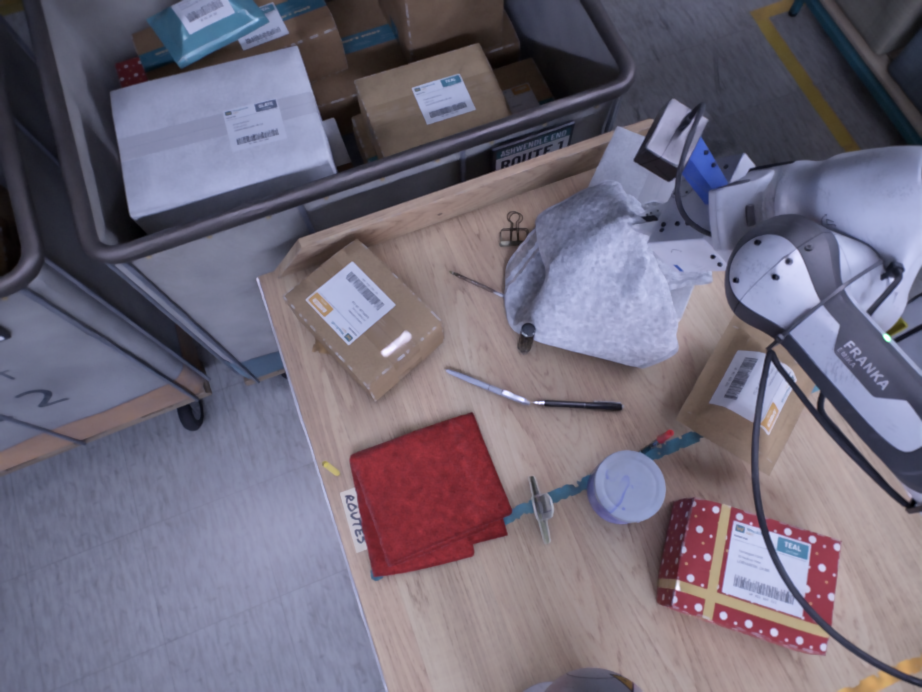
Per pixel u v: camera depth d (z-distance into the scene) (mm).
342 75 1468
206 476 1831
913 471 477
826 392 523
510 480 973
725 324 1053
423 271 1088
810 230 541
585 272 901
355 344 950
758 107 2232
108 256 1037
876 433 494
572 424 1001
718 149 2178
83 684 1662
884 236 579
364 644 1686
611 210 887
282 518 1792
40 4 1220
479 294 1073
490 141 1128
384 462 962
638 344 963
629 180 982
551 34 1433
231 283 1241
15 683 1664
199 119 1188
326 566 1750
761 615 827
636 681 884
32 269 1035
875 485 968
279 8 1377
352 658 1676
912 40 2009
